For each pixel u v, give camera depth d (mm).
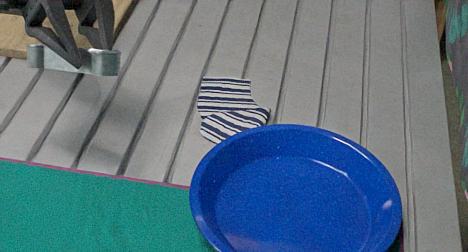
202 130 865
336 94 936
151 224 742
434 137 872
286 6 1118
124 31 1044
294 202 773
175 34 1042
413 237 756
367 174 787
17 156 821
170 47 1014
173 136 858
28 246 714
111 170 807
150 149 838
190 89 935
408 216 780
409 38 1053
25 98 928
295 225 746
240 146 812
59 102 904
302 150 829
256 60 994
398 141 864
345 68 985
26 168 804
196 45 1020
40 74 967
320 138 823
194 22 1071
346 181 801
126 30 1047
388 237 698
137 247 717
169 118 885
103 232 731
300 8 1138
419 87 955
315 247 723
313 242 728
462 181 805
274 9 1109
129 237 727
